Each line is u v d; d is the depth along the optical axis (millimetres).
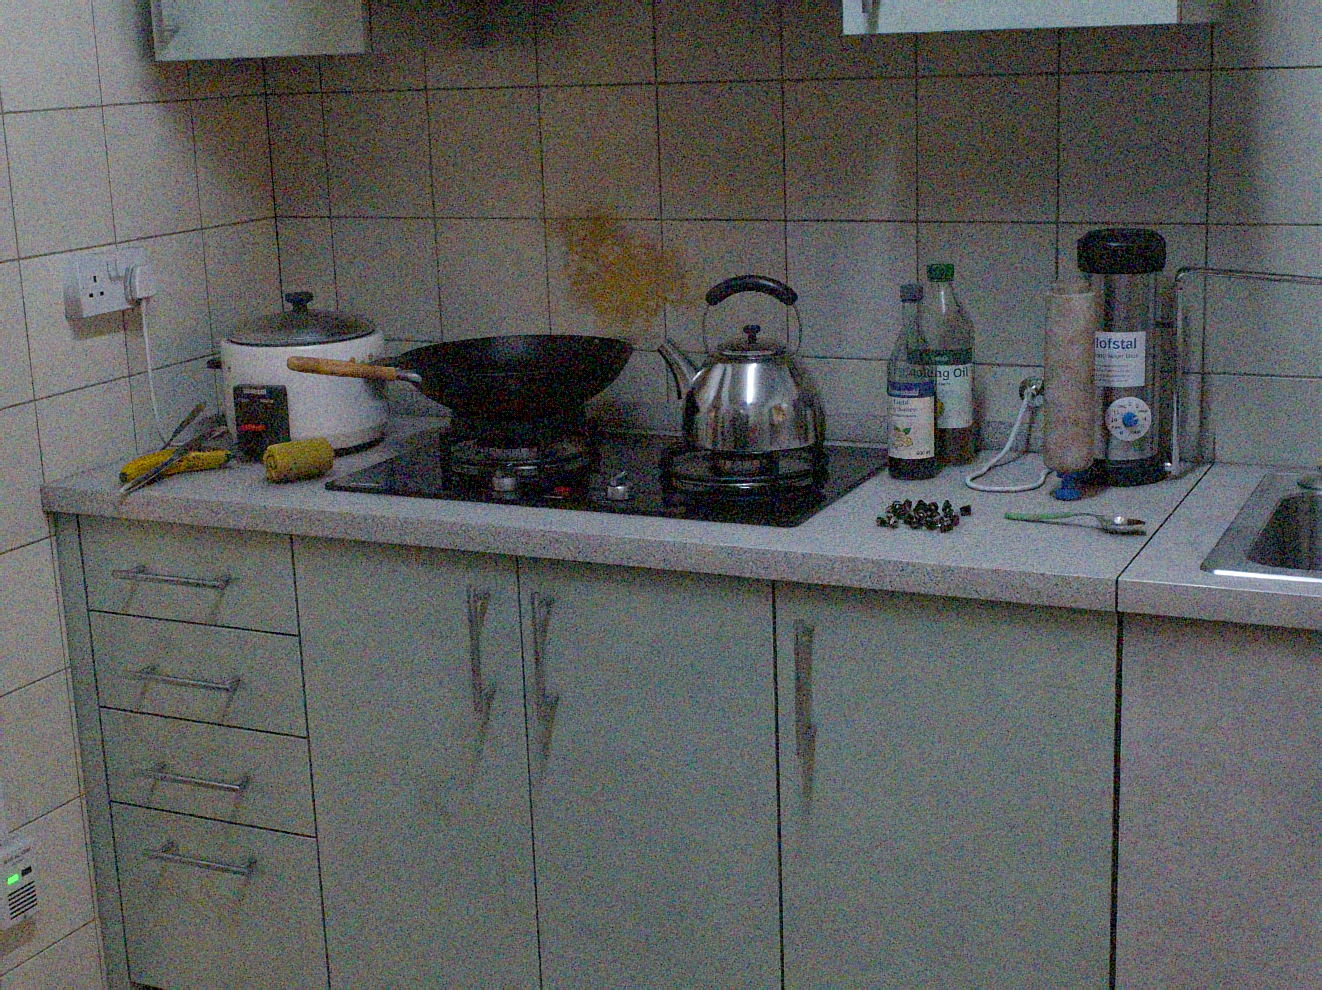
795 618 2271
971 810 2228
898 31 2321
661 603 2347
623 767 2426
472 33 2902
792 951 2379
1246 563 2098
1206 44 2476
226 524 2593
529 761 2488
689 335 2895
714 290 2558
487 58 2937
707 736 2361
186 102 2956
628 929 2480
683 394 2591
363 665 2571
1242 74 2465
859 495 2480
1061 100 2573
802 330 2813
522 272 2996
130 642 2746
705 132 2808
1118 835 2159
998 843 2223
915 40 2643
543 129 2923
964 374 2594
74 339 2772
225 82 3037
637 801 2428
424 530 2452
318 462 2678
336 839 2661
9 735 2708
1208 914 2133
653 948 2469
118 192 2833
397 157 3048
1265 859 2090
